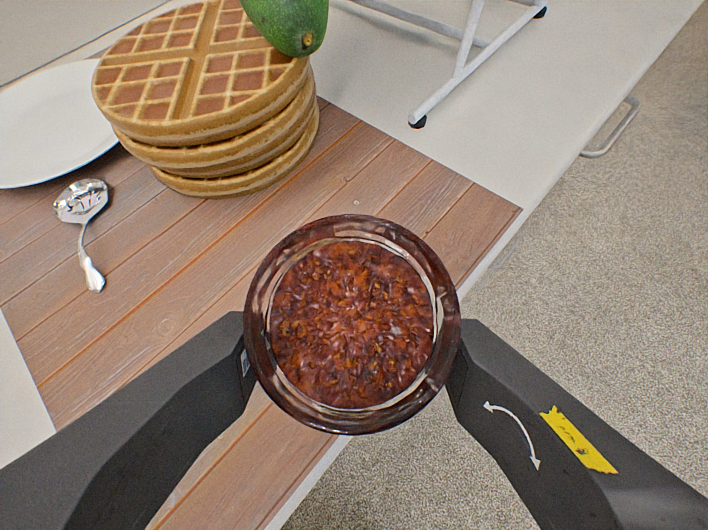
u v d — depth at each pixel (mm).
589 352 988
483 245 214
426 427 934
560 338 1016
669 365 951
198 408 75
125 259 237
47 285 233
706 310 1015
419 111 266
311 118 262
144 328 209
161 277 227
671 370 945
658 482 53
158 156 210
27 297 230
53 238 254
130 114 200
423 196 239
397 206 236
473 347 84
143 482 62
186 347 81
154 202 262
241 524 155
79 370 200
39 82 342
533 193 233
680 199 1213
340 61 338
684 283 1062
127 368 197
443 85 279
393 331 100
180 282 223
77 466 53
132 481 60
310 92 237
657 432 877
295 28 187
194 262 230
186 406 71
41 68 389
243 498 160
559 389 71
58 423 186
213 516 157
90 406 189
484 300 1099
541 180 238
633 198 1235
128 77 224
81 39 400
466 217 226
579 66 295
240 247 233
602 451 58
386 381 96
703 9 1753
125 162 290
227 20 249
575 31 321
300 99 225
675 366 949
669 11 321
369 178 252
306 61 223
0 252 252
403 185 246
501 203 229
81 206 267
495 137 263
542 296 1086
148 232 248
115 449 55
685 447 857
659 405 906
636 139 1372
